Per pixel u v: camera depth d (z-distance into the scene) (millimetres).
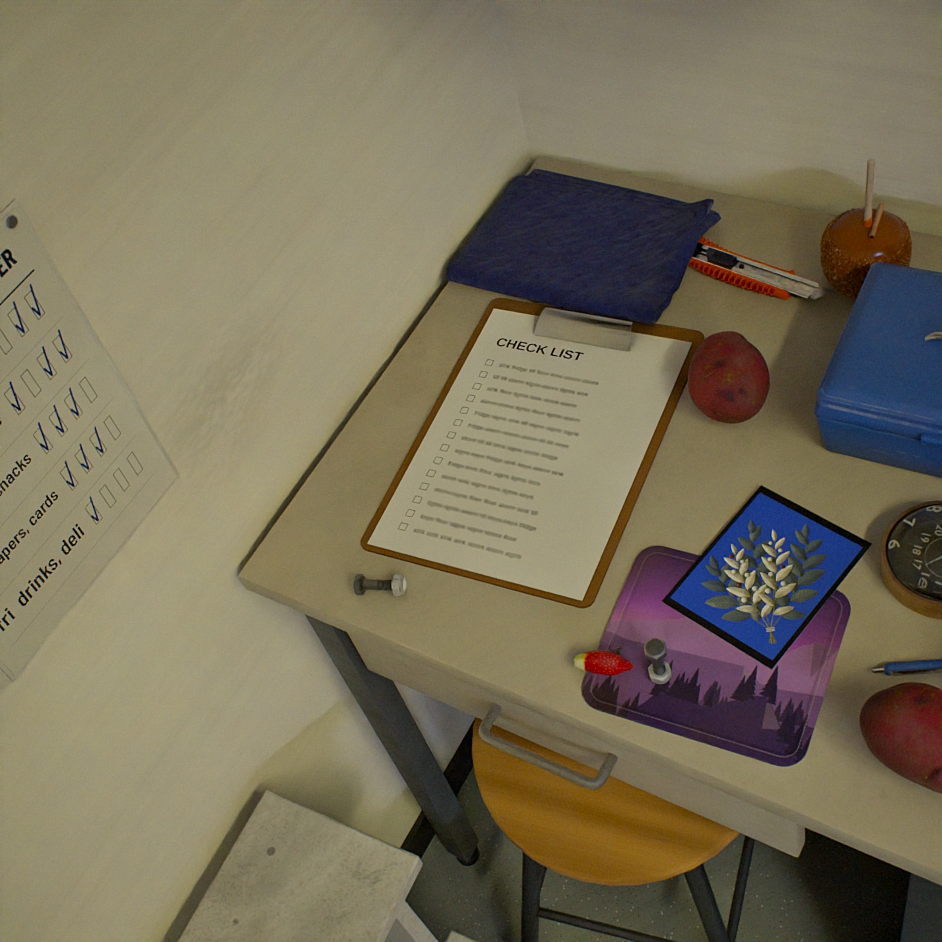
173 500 1113
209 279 1072
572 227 1349
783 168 1305
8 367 913
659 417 1187
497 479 1185
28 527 973
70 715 1079
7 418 925
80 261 945
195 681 1216
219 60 1009
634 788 1278
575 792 1289
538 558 1123
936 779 890
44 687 1042
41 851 1096
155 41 947
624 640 1058
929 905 1095
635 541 1117
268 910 1242
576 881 1703
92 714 1102
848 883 1626
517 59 1376
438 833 1674
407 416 1262
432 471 1207
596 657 1032
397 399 1278
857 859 1642
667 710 1012
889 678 992
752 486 1125
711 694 1012
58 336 945
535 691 1051
